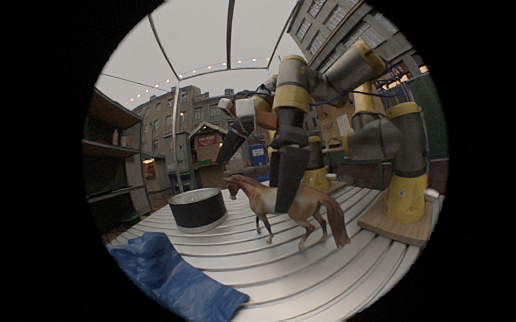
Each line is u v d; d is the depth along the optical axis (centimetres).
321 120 182.5
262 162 194.4
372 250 7.1
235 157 184.1
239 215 33.9
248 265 12.7
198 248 16.3
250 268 12.7
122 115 39.2
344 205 24.8
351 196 28.6
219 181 208.7
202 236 21.8
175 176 163.3
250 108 13.6
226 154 25.2
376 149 15.1
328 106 157.3
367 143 17.0
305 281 7.6
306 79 16.5
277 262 12.8
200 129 469.8
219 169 210.4
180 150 164.0
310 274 8.7
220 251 16.3
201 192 40.5
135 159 139.0
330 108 154.4
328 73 15.1
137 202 116.2
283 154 12.3
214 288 6.5
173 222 26.8
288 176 12.3
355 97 22.3
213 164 189.4
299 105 15.6
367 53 6.2
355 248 9.8
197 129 470.6
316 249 13.7
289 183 12.5
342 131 142.8
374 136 14.9
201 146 204.0
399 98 94.4
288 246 16.6
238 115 13.5
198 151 202.0
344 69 11.4
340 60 11.2
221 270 11.5
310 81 17.0
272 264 12.5
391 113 9.9
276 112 17.8
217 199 30.7
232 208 40.6
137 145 148.9
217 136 213.1
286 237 19.6
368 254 6.9
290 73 15.9
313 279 7.5
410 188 6.5
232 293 5.9
